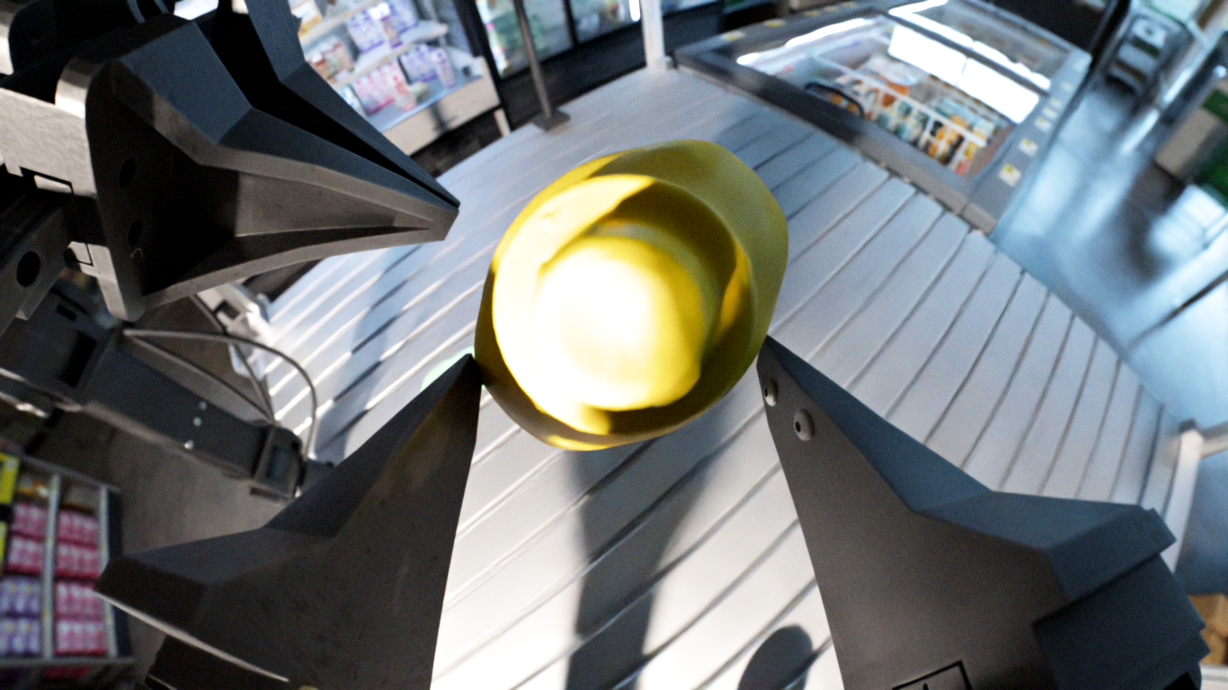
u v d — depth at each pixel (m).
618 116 0.741
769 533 0.379
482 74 1.844
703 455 0.425
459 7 1.537
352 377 0.527
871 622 0.058
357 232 0.091
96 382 0.158
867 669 0.058
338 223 0.089
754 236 0.081
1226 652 0.406
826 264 0.520
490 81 1.898
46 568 0.839
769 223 0.085
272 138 0.061
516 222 0.081
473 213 0.651
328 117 0.076
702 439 0.433
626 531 0.409
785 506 0.389
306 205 0.081
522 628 0.361
